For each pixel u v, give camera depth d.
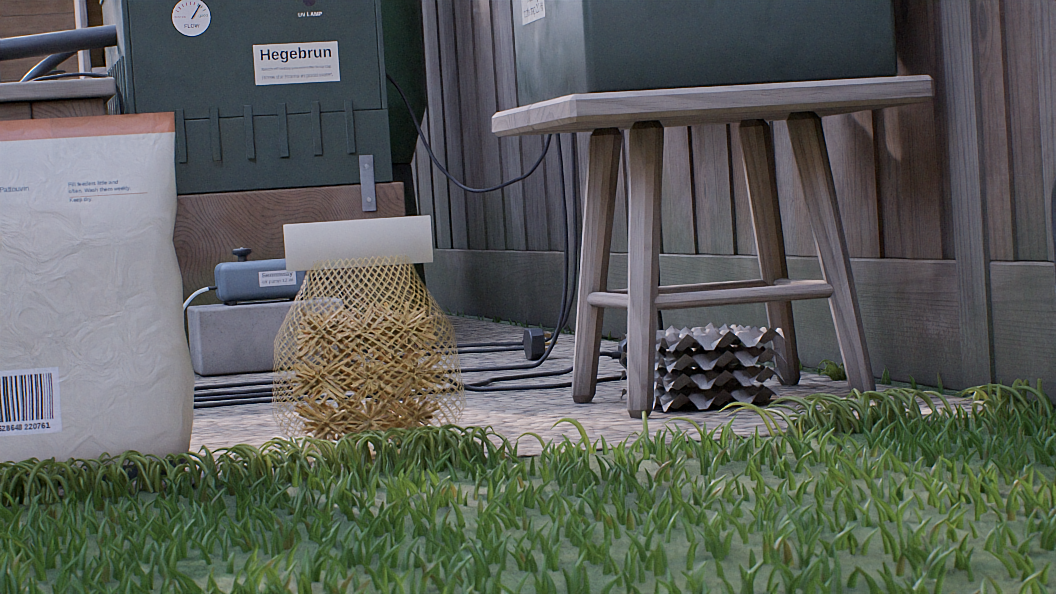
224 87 4.391
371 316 2.491
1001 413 2.515
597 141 2.979
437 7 5.770
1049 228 2.573
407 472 2.249
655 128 2.792
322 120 4.431
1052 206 2.459
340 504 2.024
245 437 2.853
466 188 4.449
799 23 2.756
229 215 4.398
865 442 2.390
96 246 2.437
